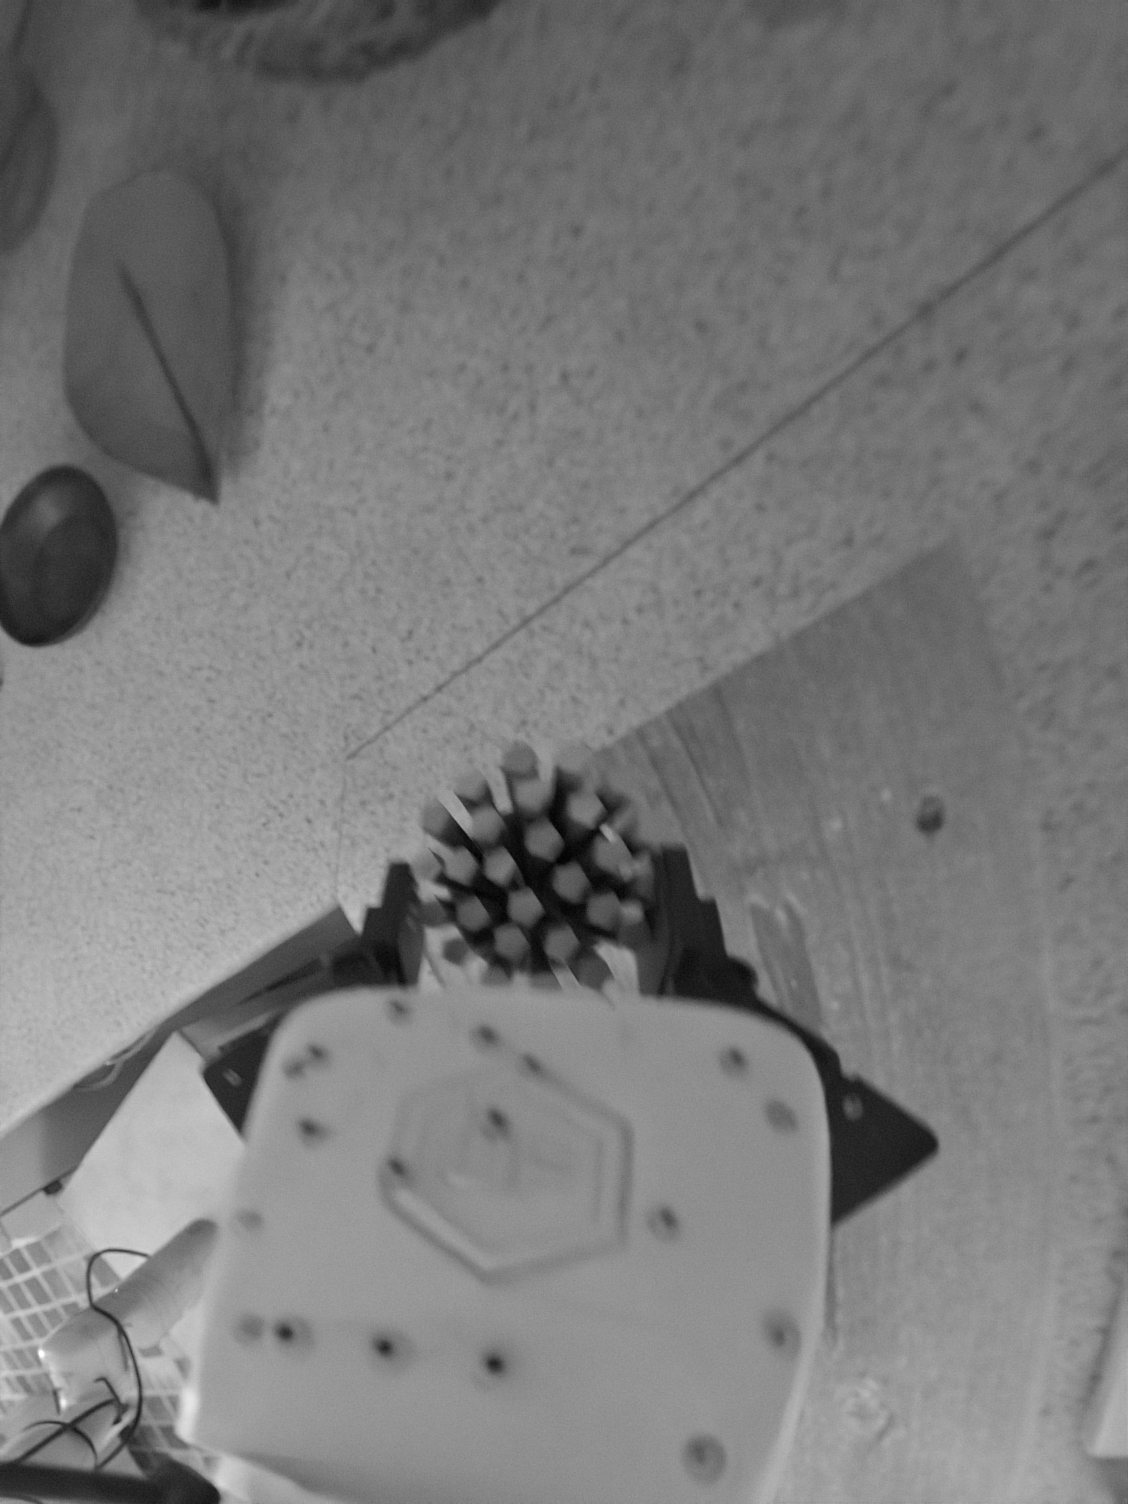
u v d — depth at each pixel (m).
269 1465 0.081
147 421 0.196
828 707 0.114
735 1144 0.055
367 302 0.116
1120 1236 0.102
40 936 0.534
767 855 0.159
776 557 0.099
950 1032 0.132
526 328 0.097
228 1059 0.143
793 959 0.171
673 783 0.172
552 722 0.194
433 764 0.247
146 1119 0.804
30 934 0.540
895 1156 0.051
